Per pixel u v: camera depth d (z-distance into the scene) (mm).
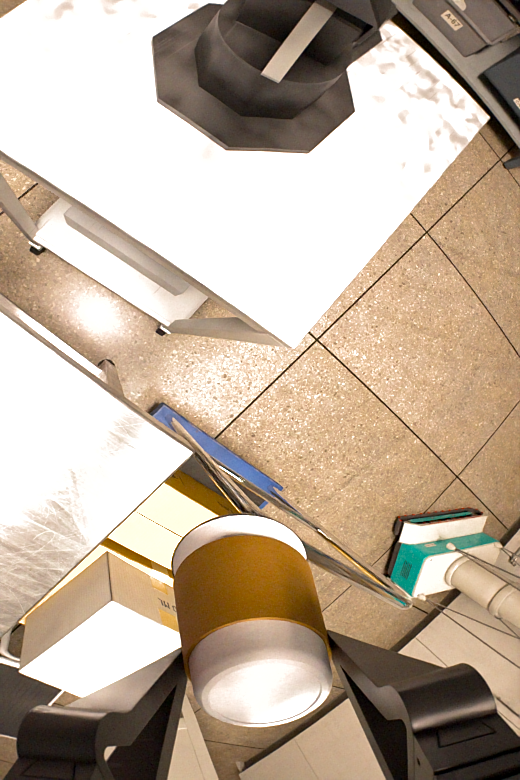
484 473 1837
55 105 305
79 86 307
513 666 1378
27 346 344
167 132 342
